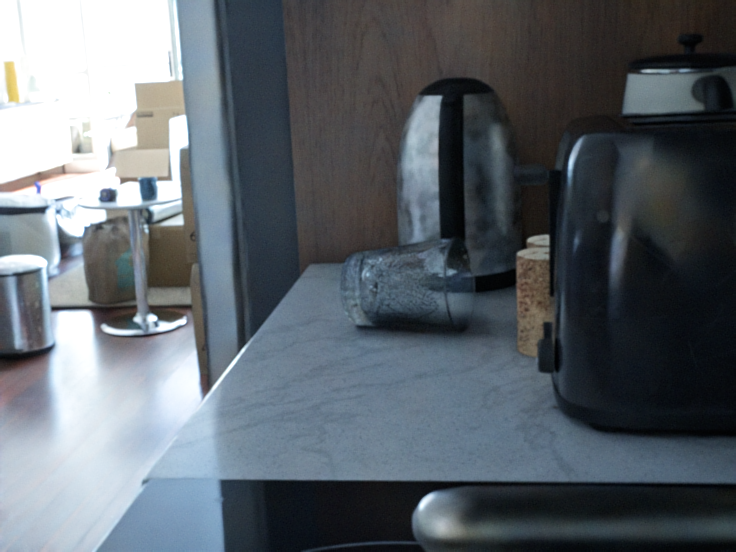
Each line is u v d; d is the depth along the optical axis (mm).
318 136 1148
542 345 667
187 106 1193
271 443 650
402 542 504
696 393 612
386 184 1150
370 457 620
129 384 3639
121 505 2663
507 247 1010
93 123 10397
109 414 3345
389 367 789
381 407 703
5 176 8987
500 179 990
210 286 1240
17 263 3996
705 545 292
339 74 1129
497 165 987
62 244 5889
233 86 1180
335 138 1146
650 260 601
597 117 706
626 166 596
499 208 994
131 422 3261
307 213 1170
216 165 1204
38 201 5405
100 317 4598
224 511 549
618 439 626
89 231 4697
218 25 1170
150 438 3116
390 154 1141
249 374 790
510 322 894
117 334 4266
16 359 4020
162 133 8521
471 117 979
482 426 659
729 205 587
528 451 616
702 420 615
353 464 611
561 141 688
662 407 618
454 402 705
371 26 1112
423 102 1001
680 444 614
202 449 646
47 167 9843
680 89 902
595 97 1097
